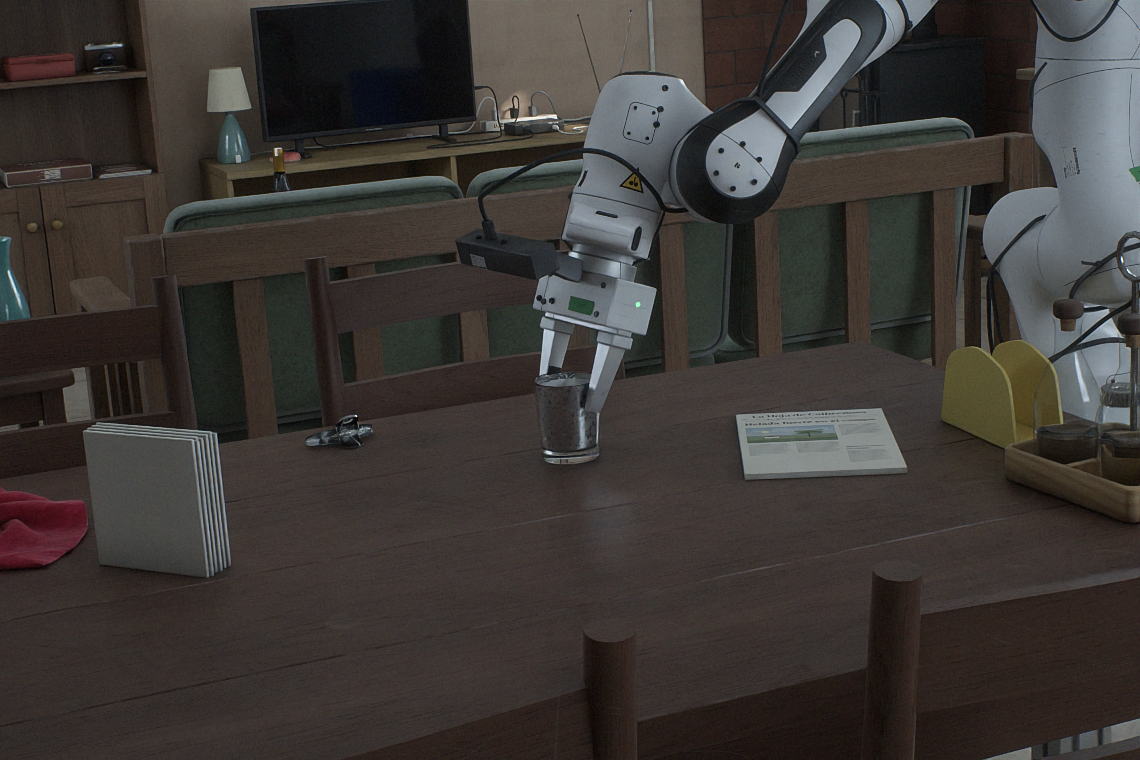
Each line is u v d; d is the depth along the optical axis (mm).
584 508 1664
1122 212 1826
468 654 1348
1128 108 1850
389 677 1315
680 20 6751
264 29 5928
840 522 1585
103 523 1578
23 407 3168
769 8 6872
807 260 3590
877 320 3730
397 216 3178
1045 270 1907
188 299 3143
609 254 1775
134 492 1554
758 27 6870
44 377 3149
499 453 1853
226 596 1497
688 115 1788
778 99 1700
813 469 1717
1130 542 1495
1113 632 1091
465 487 1748
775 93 1701
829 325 3680
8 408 3158
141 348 2084
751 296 3584
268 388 3158
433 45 6155
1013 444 1668
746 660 1307
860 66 1730
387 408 2196
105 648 1402
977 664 1070
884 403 1950
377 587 1497
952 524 1563
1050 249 1890
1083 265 1847
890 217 3628
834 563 1488
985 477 1683
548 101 6616
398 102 6148
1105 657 1093
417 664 1335
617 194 1760
